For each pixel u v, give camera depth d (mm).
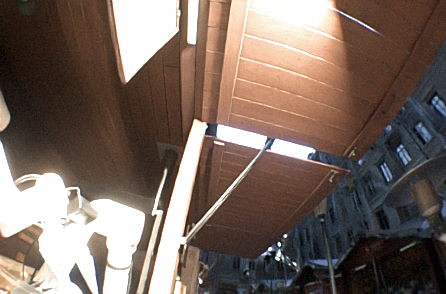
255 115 942
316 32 614
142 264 3658
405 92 669
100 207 513
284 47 682
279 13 595
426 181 1090
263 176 1287
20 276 975
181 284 1945
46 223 273
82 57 1028
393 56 583
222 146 1114
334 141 970
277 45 682
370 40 574
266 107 898
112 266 496
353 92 748
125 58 359
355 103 783
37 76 1110
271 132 1003
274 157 1137
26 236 1293
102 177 2191
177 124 1430
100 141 1660
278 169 1211
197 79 869
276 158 1140
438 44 471
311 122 912
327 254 2124
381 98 728
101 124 1488
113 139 1620
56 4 745
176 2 591
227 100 886
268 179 1303
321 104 829
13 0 644
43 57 993
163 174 1477
